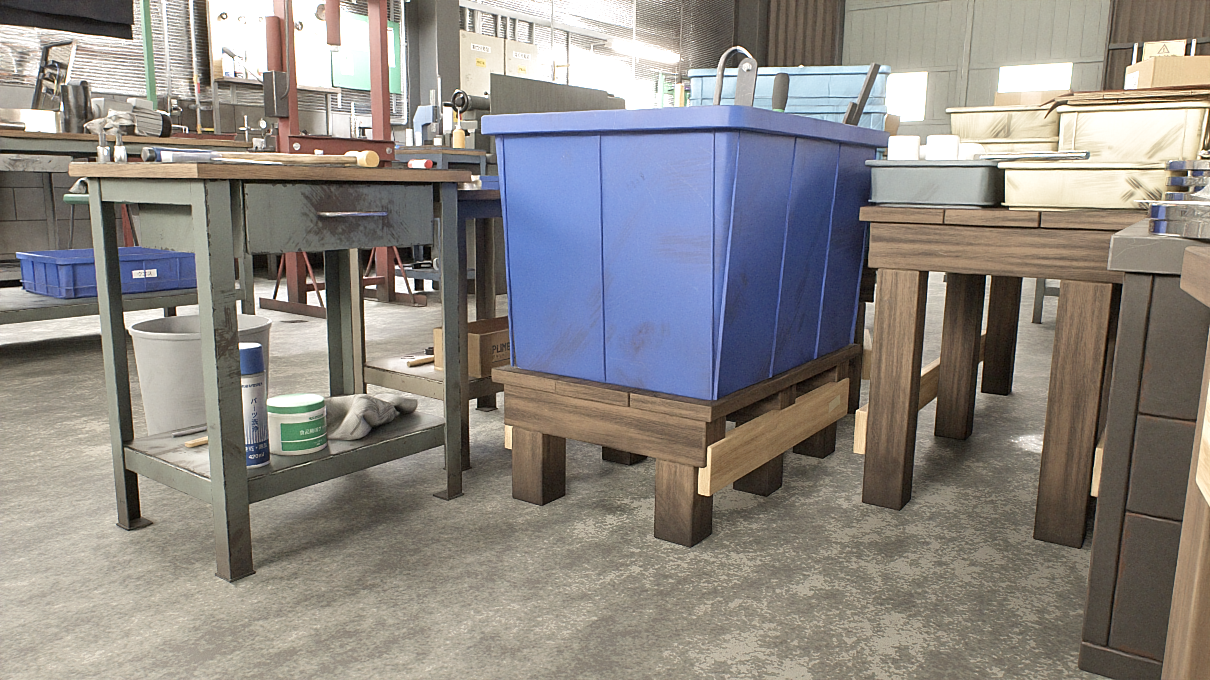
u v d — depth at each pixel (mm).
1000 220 1603
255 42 6196
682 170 1494
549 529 1685
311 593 1411
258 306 4586
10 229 5222
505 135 1700
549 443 1798
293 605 1370
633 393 1609
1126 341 772
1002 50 10249
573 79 9209
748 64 2174
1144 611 794
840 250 1956
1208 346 600
